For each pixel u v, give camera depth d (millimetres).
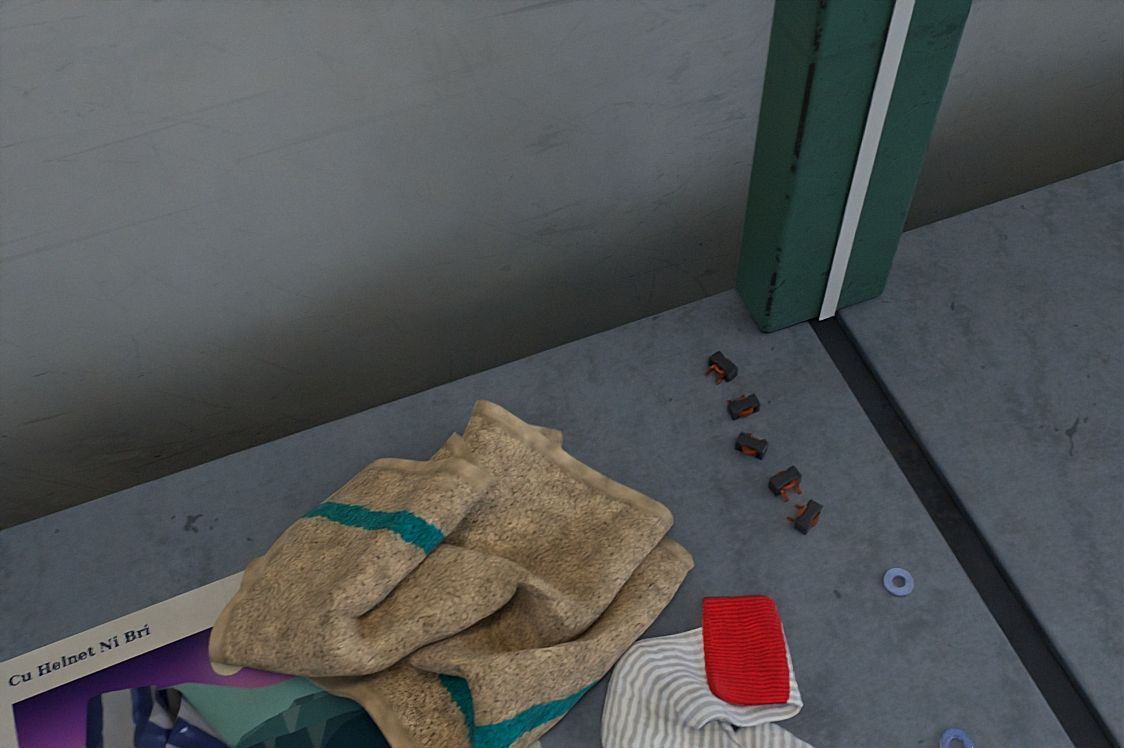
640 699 702
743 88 966
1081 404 820
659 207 1045
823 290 839
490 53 842
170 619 751
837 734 698
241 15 745
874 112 700
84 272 862
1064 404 821
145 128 785
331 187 886
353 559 699
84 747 707
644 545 743
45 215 810
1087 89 1144
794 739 684
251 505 796
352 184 891
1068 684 718
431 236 967
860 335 859
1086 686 710
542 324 1117
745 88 967
